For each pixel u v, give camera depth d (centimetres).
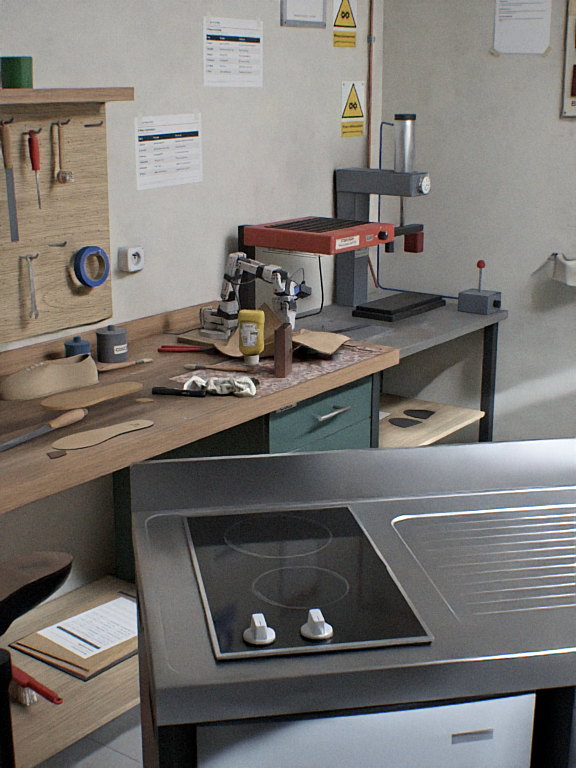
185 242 355.7
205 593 171.4
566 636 160.5
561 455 217.7
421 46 418.5
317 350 311.0
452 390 441.6
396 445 387.3
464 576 180.5
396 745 160.5
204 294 367.1
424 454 212.5
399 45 423.8
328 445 319.9
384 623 162.3
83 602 326.7
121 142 326.5
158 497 205.3
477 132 412.5
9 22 287.6
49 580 194.6
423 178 395.8
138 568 184.6
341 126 414.2
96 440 248.3
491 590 175.6
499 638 160.0
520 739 165.0
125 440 249.4
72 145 309.2
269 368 309.4
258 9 366.1
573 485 219.0
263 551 186.7
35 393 280.6
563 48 386.8
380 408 429.8
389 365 329.9
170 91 339.4
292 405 302.3
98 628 308.2
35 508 321.9
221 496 207.4
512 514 205.9
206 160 357.5
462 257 426.9
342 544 189.6
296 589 173.0
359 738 159.1
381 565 181.5
